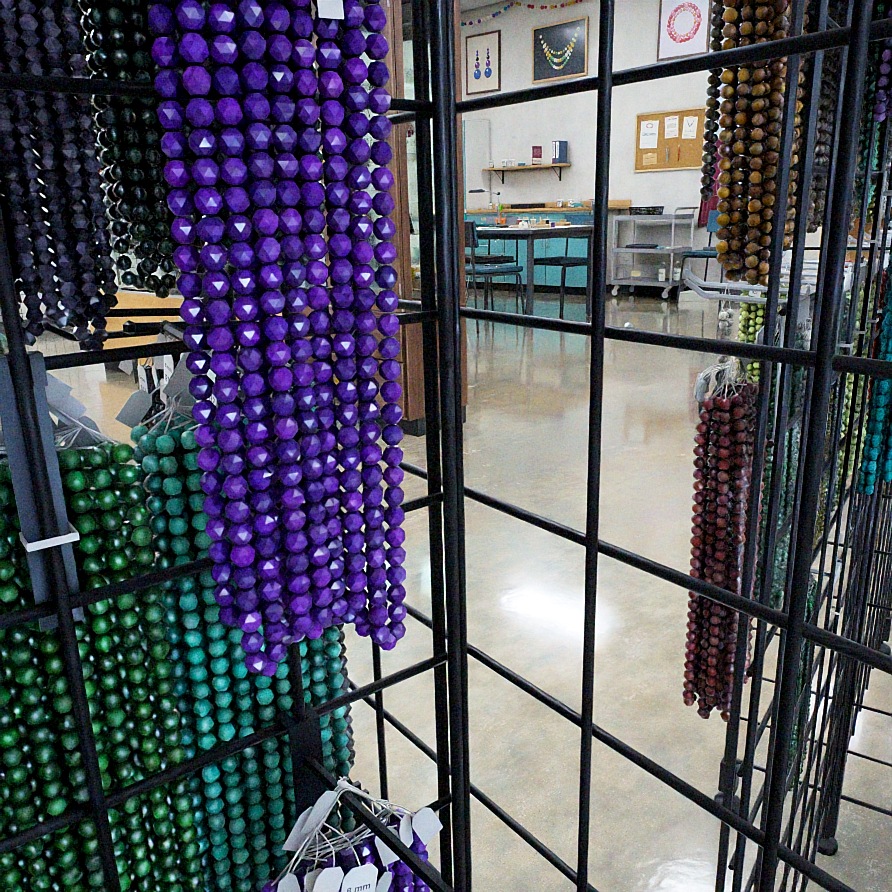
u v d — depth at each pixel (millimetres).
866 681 1393
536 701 1541
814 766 1343
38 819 289
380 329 263
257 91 219
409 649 1736
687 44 7472
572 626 1811
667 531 2316
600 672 1630
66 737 283
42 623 252
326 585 268
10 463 237
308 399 247
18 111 233
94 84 225
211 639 312
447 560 340
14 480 238
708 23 7295
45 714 278
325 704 323
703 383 496
